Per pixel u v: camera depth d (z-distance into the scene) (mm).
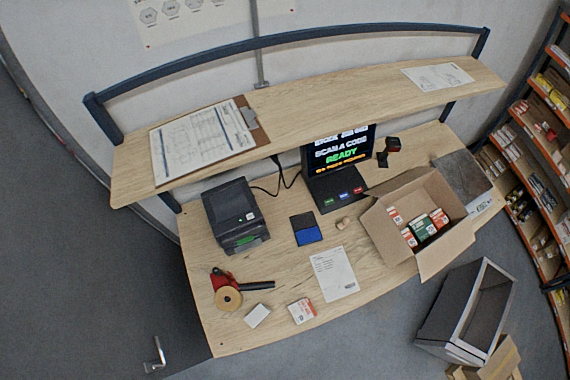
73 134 578
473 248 1775
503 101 1761
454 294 1284
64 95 470
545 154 1294
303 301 845
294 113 683
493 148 2060
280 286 900
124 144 638
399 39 800
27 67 335
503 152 1770
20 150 364
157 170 577
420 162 1220
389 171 1191
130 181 564
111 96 517
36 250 349
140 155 612
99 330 453
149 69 564
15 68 308
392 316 1535
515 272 1574
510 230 1825
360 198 1098
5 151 303
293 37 612
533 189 1506
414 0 658
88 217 645
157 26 478
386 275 908
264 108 697
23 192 355
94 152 675
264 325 811
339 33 647
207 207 912
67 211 535
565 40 922
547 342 1039
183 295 1221
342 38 727
